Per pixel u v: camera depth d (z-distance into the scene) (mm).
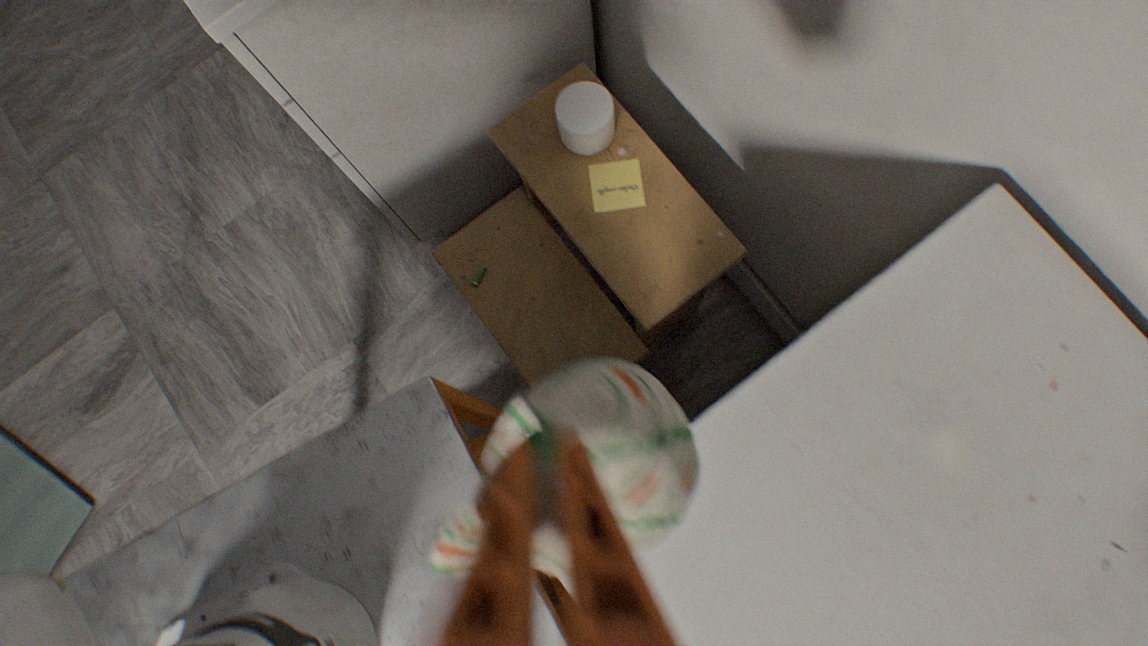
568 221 1033
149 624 679
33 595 354
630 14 1103
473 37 1035
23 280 1623
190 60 1718
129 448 1520
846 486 568
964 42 573
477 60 1087
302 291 1569
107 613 684
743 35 860
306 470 701
